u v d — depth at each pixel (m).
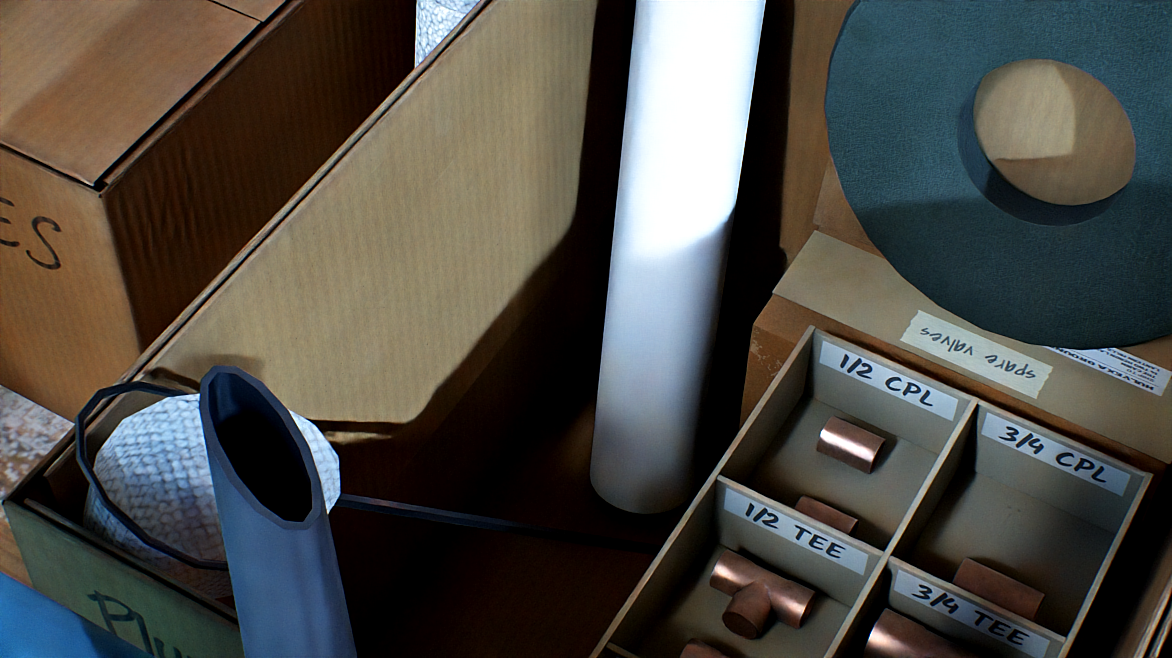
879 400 0.879
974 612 0.784
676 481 1.040
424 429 0.935
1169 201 0.815
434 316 0.891
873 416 0.889
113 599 0.653
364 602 0.978
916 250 0.890
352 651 0.305
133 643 0.673
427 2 0.991
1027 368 0.889
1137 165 0.815
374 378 0.859
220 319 0.717
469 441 1.021
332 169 0.754
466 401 0.993
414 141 0.802
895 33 0.841
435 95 0.803
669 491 1.042
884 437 0.890
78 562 0.647
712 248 0.943
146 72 0.947
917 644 0.790
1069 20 0.798
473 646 1.006
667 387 0.991
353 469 0.878
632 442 1.018
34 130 0.920
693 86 0.877
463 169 0.857
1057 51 0.807
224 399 0.290
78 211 0.923
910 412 0.873
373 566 0.970
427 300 0.877
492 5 0.819
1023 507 0.865
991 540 0.853
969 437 0.863
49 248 0.966
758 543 0.833
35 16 0.973
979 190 0.859
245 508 0.272
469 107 0.838
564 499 1.067
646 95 0.891
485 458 1.053
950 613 0.793
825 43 0.911
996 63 0.824
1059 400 0.878
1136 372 0.889
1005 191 0.869
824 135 0.953
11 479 1.077
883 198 0.885
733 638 0.819
